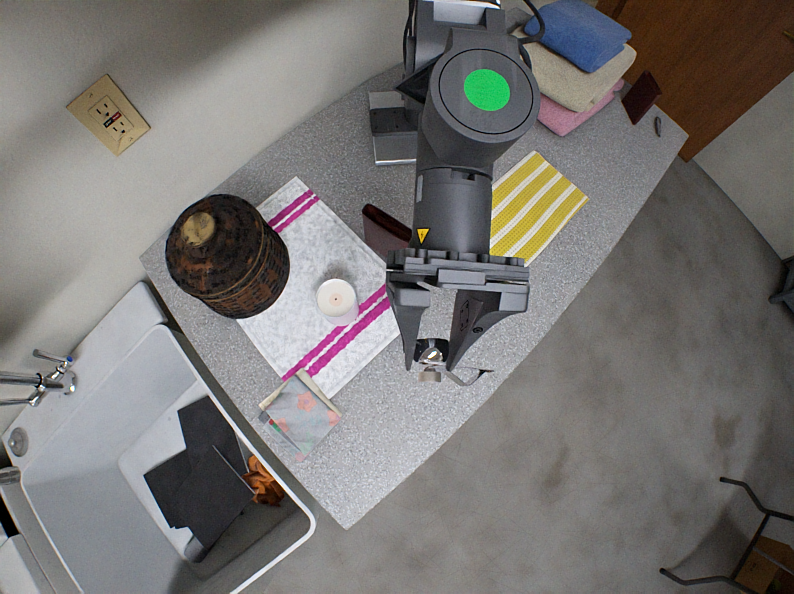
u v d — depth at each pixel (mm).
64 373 516
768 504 1191
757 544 1102
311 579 1177
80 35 259
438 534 1237
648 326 1466
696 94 1399
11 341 442
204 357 528
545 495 1273
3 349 435
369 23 564
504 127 151
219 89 467
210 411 815
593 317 1478
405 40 386
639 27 1389
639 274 1537
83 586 449
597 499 1259
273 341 532
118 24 282
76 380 556
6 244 345
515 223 590
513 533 1232
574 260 576
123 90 349
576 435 1340
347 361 525
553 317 548
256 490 753
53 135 313
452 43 146
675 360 1420
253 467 775
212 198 444
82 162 373
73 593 443
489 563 1198
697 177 1724
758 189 1490
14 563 399
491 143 153
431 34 204
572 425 1352
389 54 677
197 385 861
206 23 363
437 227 223
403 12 592
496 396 1390
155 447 811
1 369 452
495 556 1206
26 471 504
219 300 448
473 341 264
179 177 541
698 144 1585
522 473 1302
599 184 621
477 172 222
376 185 610
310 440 488
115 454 768
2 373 397
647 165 641
